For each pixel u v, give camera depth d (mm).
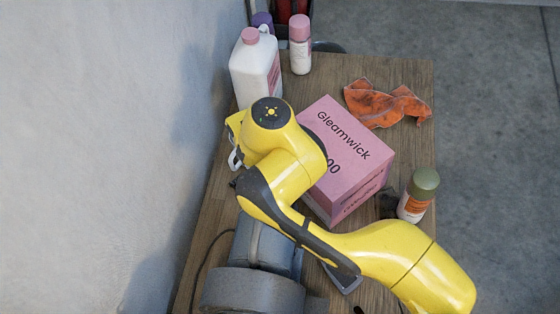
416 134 1231
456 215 2060
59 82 589
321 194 985
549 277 1885
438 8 2794
